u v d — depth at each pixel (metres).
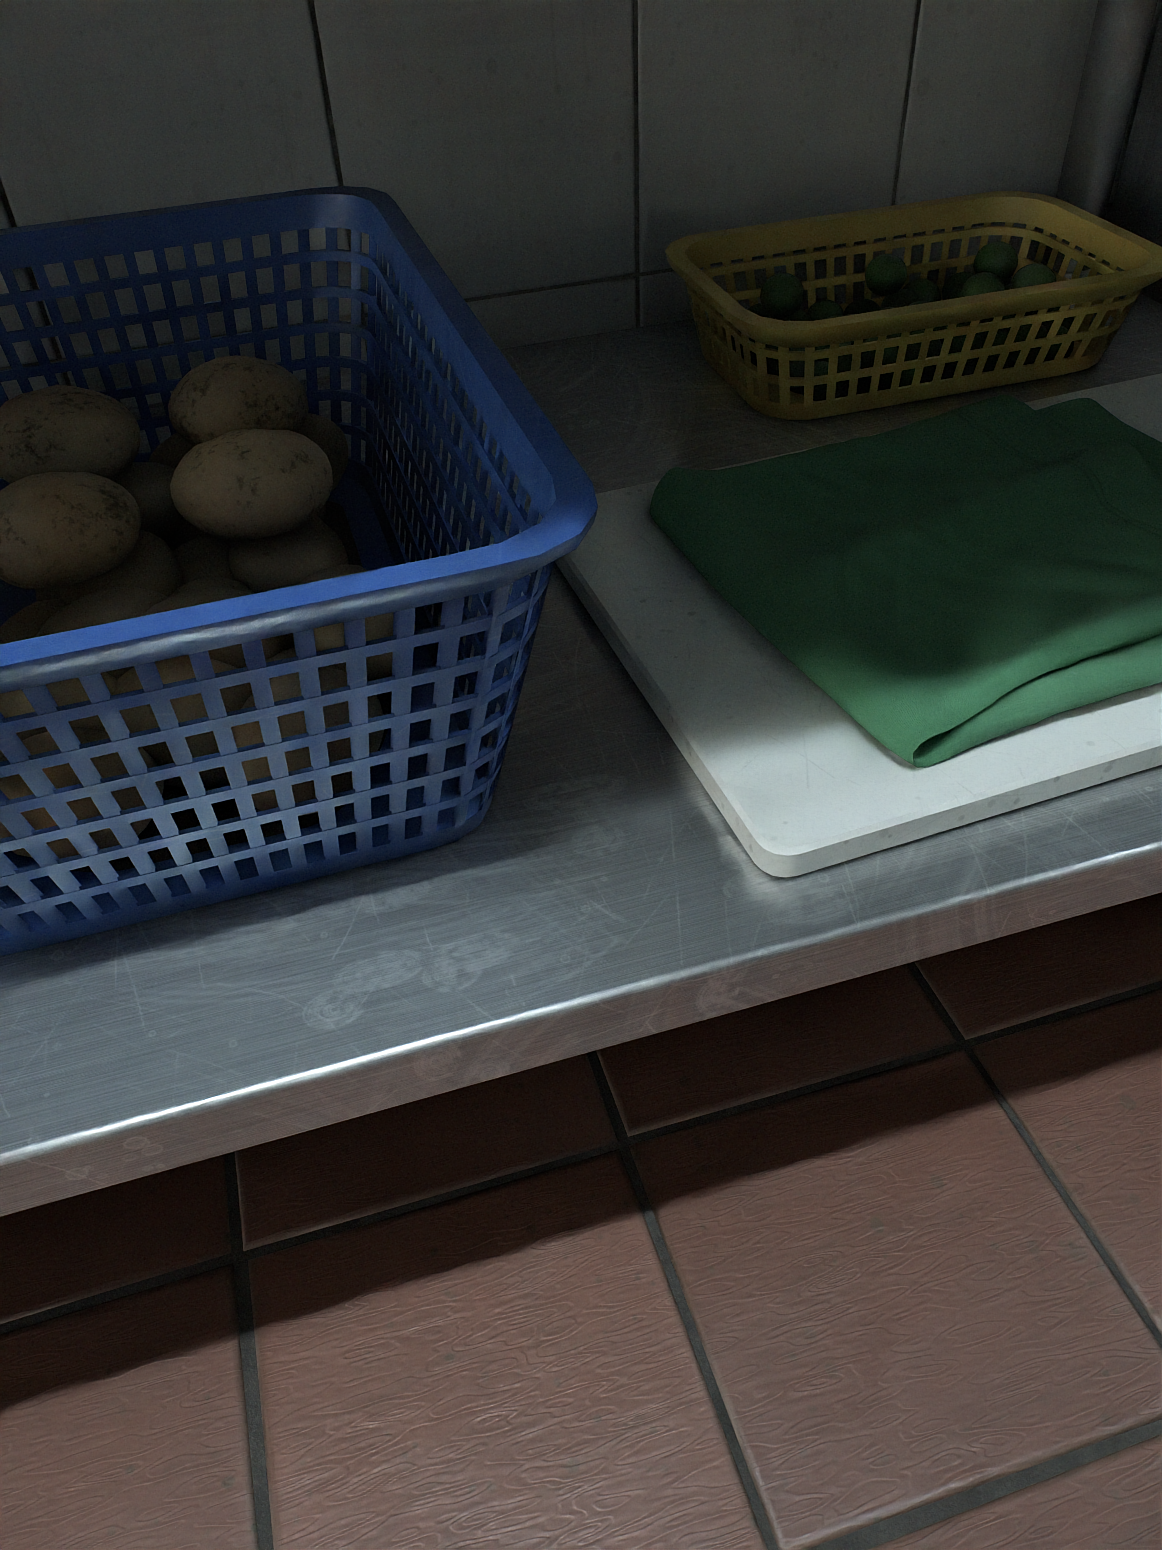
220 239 0.631
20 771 0.359
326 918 0.443
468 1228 0.581
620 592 0.573
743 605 0.537
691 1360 0.530
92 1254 0.579
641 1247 0.570
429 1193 0.596
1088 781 0.474
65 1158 0.380
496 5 0.720
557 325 0.859
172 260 0.757
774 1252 0.565
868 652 0.497
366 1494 0.494
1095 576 0.550
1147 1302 0.540
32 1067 0.398
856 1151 0.603
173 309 0.640
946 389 0.749
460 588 0.346
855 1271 0.557
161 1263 0.575
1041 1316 0.538
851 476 0.629
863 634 0.512
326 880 0.458
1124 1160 0.593
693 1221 0.579
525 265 0.825
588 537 0.613
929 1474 0.491
